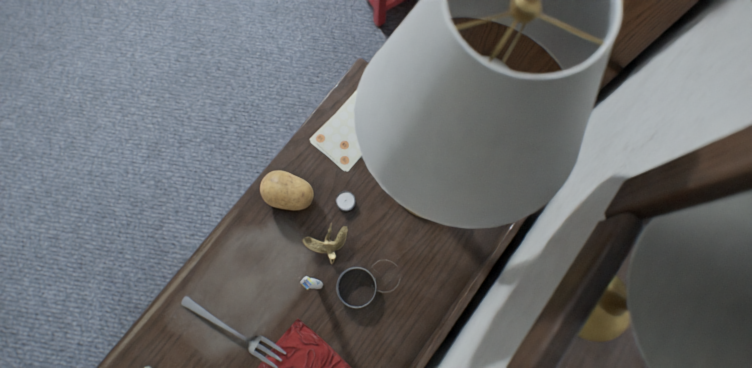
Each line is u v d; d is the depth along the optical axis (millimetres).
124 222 1755
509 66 1192
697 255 290
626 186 453
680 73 639
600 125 892
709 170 323
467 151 395
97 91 1897
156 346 826
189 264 863
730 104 428
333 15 1980
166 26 1973
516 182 432
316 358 813
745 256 250
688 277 284
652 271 327
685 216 336
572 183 784
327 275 856
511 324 579
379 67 469
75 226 1753
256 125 1853
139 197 1780
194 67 1922
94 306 1676
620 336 308
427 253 865
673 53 749
